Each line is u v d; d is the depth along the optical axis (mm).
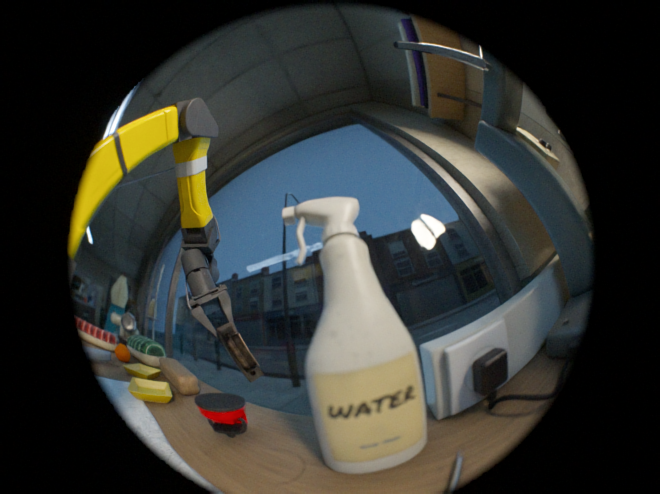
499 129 62
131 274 2133
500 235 191
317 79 625
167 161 758
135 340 124
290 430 97
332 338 89
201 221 215
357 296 103
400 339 86
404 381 69
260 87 580
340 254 122
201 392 142
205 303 188
